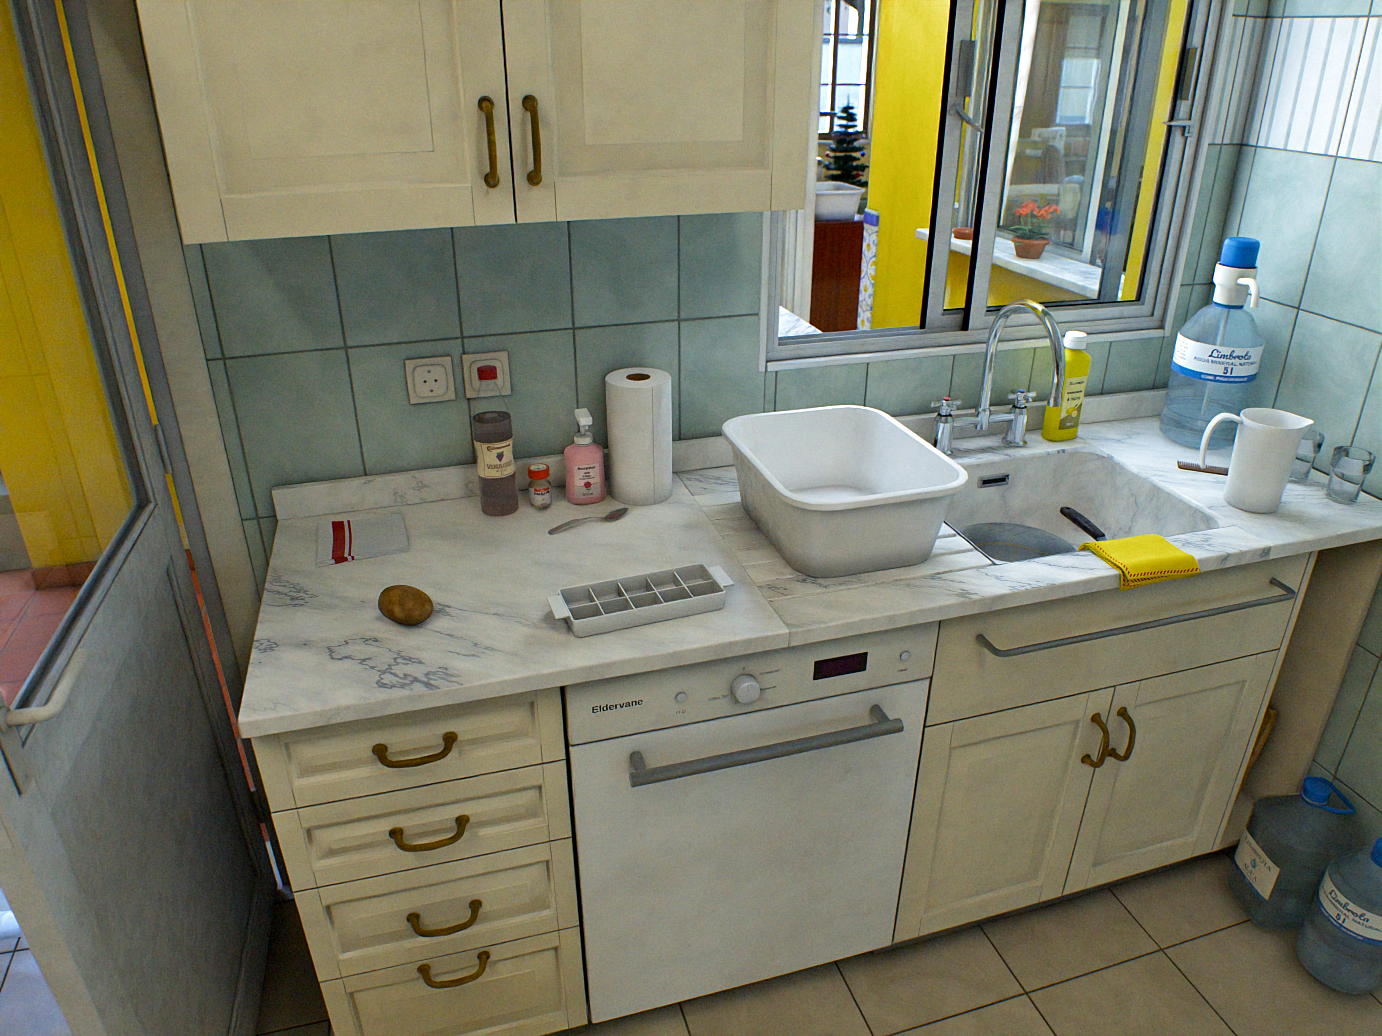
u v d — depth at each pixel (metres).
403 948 1.467
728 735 1.458
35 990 1.812
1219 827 1.984
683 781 1.472
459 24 1.178
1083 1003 1.800
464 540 1.625
